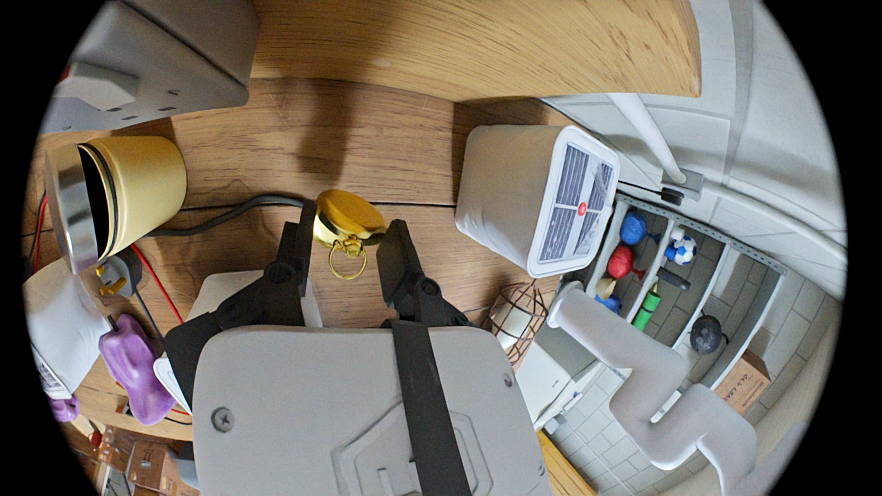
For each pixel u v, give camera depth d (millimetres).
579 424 1830
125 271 87
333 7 53
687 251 948
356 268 228
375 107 172
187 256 141
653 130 123
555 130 135
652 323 1322
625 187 991
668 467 138
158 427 155
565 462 1609
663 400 217
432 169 220
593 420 1685
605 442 1483
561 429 2036
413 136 198
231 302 55
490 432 52
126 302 108
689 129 129
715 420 112
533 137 149
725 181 179
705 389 159
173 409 164
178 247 134
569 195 158
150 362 113
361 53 100
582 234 189
